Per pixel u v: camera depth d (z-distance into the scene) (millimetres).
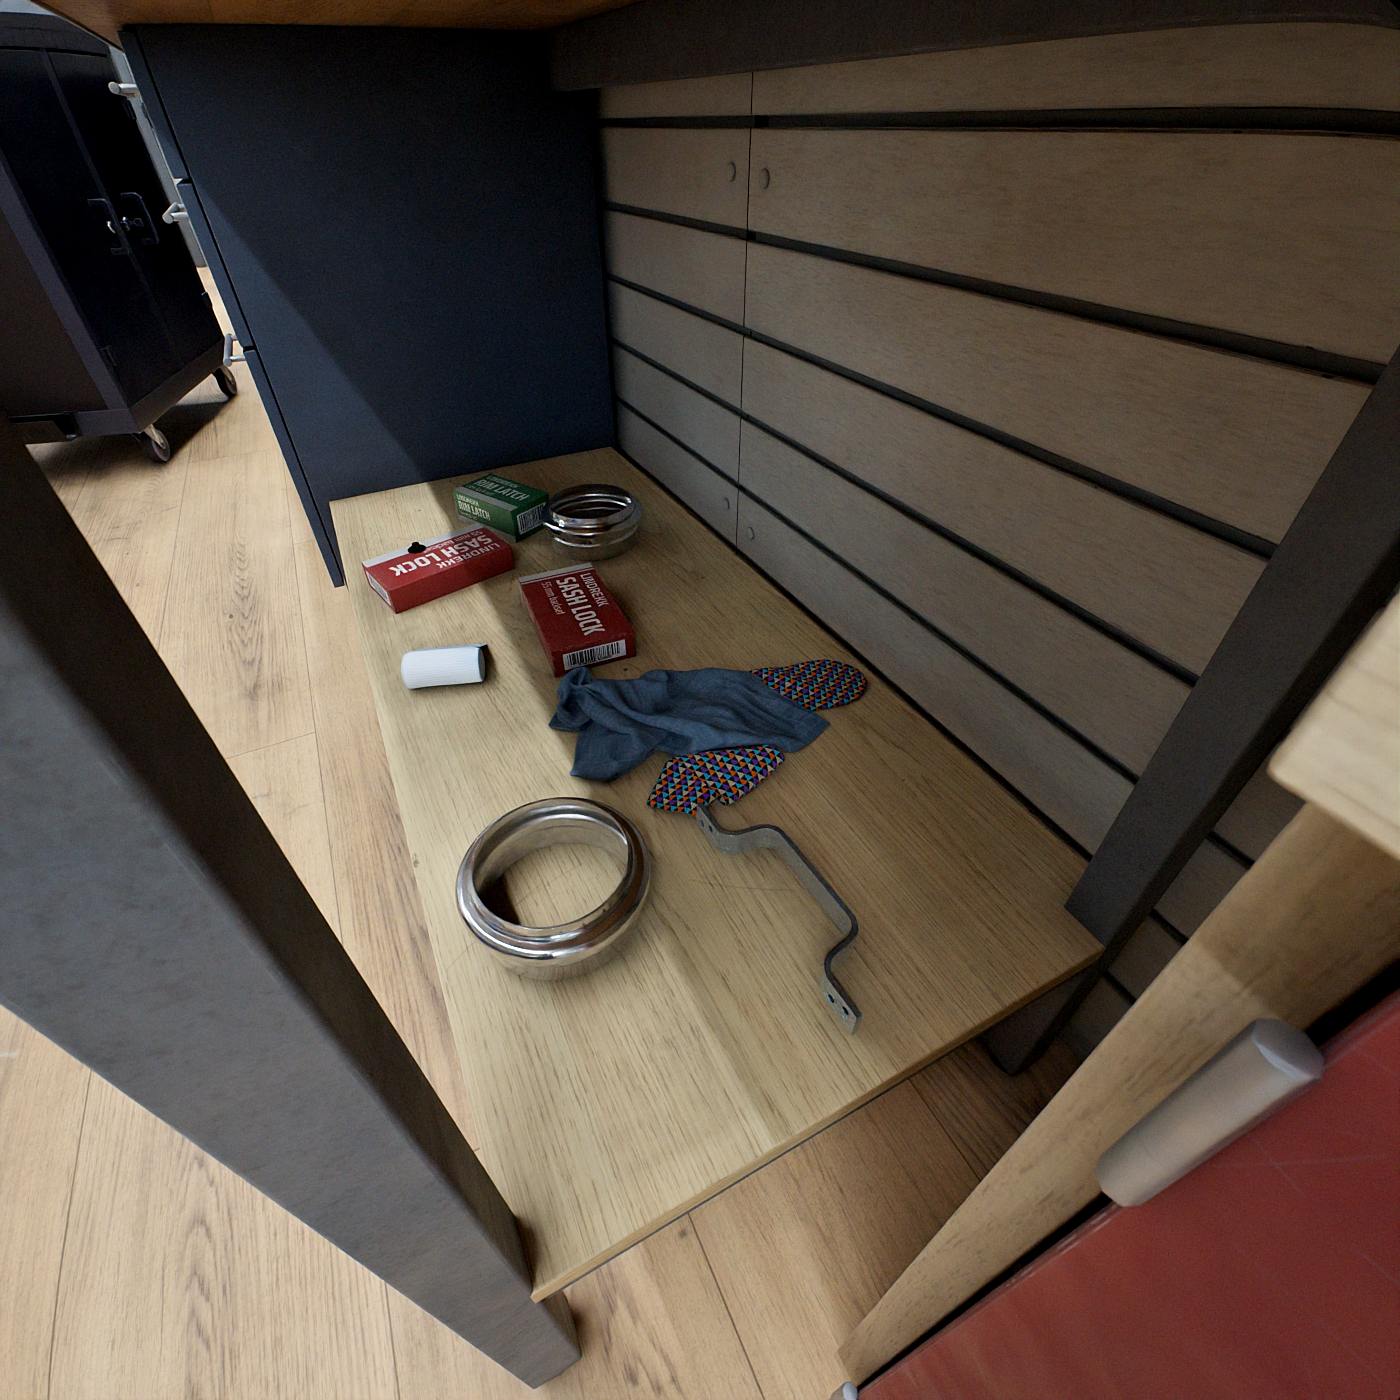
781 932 526
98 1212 606
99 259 1733
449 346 1081
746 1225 592
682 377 1047
